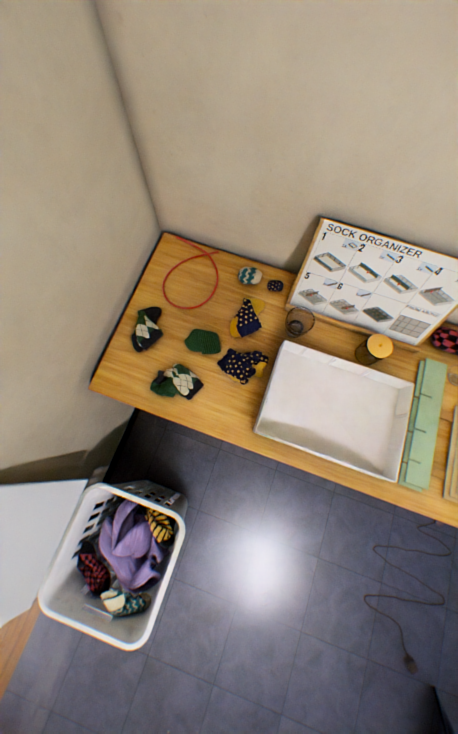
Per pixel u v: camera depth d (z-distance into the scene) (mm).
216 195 885
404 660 1359
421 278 825
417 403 937
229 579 1442
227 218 958
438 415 924
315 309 1008
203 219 1002
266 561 1466
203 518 1514
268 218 897
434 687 1332
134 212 924
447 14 424
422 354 994
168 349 985
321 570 1459
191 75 610
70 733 1278
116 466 1575
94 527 1174
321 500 1545
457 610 1422
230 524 1508
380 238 782
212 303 1033
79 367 918
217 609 1408
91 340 933
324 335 1007
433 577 1458
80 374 937
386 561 1468
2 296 572
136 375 960
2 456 721
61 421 923
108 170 744
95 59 596
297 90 571
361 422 926
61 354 810
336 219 815
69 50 535
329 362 946
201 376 962
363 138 608
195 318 1017
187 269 1068
